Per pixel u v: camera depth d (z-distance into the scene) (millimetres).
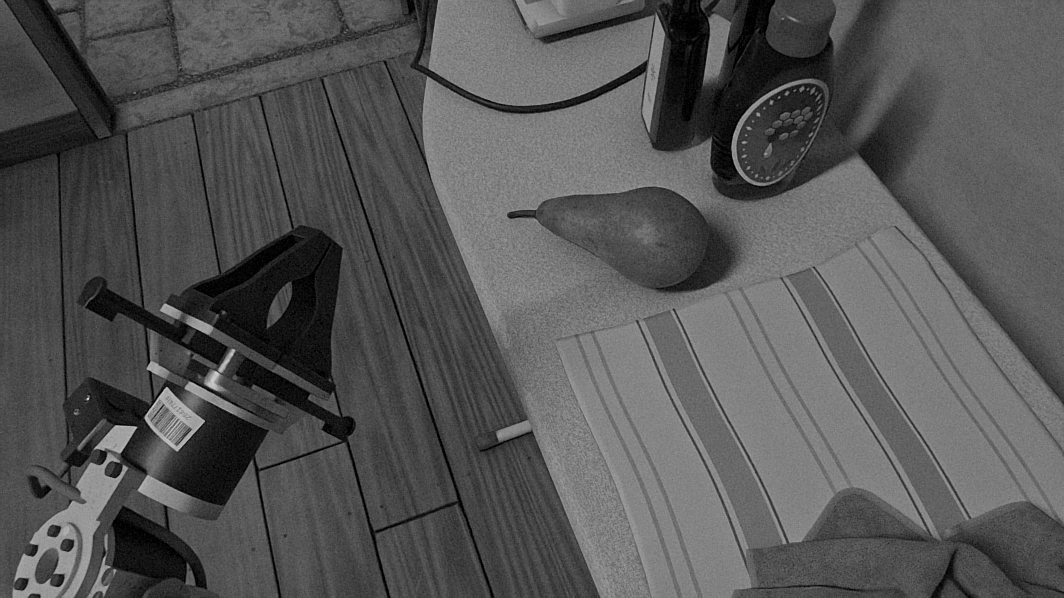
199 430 351
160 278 1698
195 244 1747
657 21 586
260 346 365
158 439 348
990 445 508
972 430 515
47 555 337
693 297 582
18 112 1802
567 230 579
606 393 540
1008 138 597
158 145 1928
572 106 700
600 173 654
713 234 614
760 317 570
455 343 1580
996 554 466
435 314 1620
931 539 474
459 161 667
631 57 734
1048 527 462
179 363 354
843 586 448
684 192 639
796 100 536
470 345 1576
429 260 1698
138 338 1613
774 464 507
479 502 1395
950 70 632
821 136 669
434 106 706
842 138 669
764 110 542
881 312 568
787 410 528
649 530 486
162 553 355
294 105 1988
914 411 524
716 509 492
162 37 2169
